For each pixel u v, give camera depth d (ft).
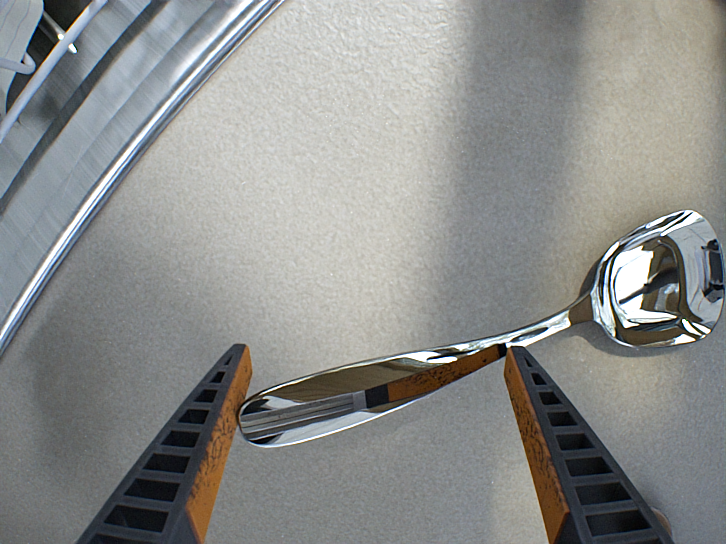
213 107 0.689
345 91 0.681
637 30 0.651
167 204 0.708
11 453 0.775
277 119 0.689
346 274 0.711
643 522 0.346
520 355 0.560
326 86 0.681
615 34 0.654
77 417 0.757
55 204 0.703
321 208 0.701
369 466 0.745
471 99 0.676
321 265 0.711
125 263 0.721
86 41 0.695
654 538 0.325
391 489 0.749
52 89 0.706
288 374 0.732
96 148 0.691
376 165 0.692
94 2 0.603
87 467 0.768
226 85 0.685
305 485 0.753
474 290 0.707
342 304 0.716
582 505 0.365
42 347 0.745
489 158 0.685
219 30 0.663
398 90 0.678
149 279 0.723
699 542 0.748
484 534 0.754
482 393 0.725
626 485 0.378
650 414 0.720
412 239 0.702
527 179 0.686
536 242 0.696
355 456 0.744
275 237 0.709
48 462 0.772
